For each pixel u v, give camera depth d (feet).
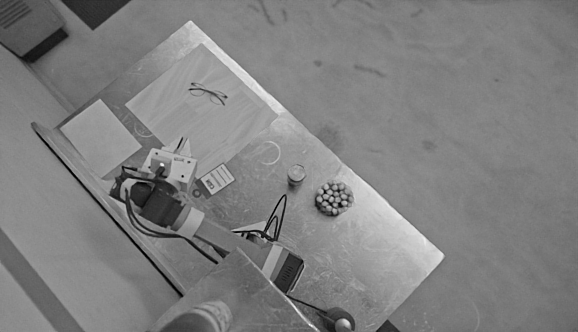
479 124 7.085
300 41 7.526
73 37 7.586
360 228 3.852
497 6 7.683
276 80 7.331
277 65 7.407
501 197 6.755
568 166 6.880
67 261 2.199
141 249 3.655
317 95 7.251
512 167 6.884
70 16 7.702
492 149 6.967
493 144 6.990
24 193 2.460
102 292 2.251
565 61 7.378
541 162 6.902
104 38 7.574
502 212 6.691
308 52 7.468
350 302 3.683
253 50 7.487
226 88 4.226
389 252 3.793
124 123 4.141
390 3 7.715
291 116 4.147
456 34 7.537
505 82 7.284
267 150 4.057
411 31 7.559
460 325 6.252
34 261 1.901
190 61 4.307
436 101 7.201
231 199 3.932
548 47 7.453
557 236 6.584
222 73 4.270
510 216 6.673
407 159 6.935
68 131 4.121
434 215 6.688
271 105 4.180
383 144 7.007
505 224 6.641
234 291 2.024
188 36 4.389
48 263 2.000
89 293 2.109
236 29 7.600
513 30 7.550
